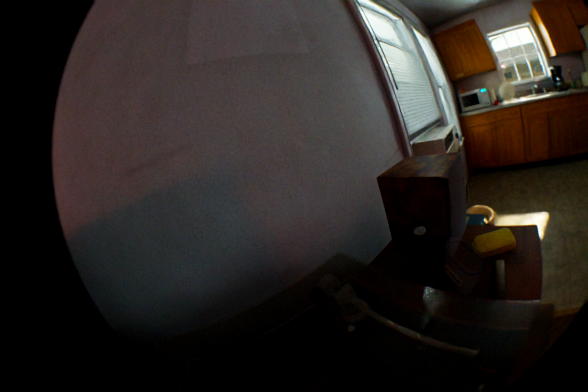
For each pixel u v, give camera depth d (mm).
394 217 367
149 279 109
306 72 438
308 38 454
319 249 399
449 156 322
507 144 1372
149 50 153
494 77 1582
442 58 1911
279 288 309
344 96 520
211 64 272
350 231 472
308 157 416
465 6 1262
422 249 233
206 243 234
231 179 294
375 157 580
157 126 193
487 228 297
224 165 288
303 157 407
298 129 407
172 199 204
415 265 317
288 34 409
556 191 581
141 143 165
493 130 1491
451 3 1255
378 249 544
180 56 217
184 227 210
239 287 251
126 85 123
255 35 343
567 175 538
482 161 1714
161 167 196
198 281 194
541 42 666
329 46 508
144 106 167
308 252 378
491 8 1076
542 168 976
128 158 139
